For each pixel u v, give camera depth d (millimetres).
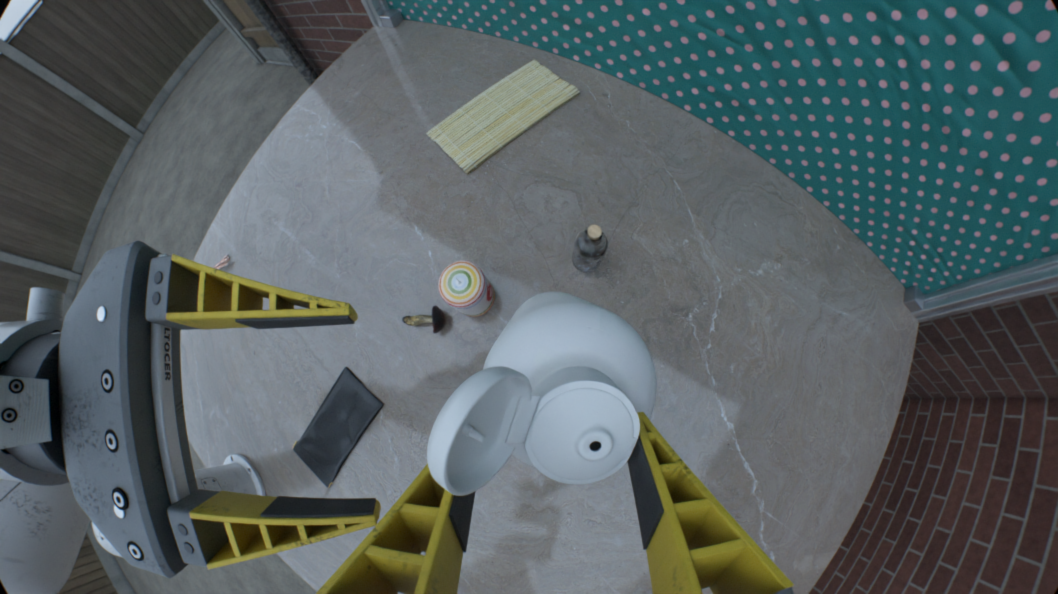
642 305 449
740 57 343
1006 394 350
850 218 430
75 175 1227
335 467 420
